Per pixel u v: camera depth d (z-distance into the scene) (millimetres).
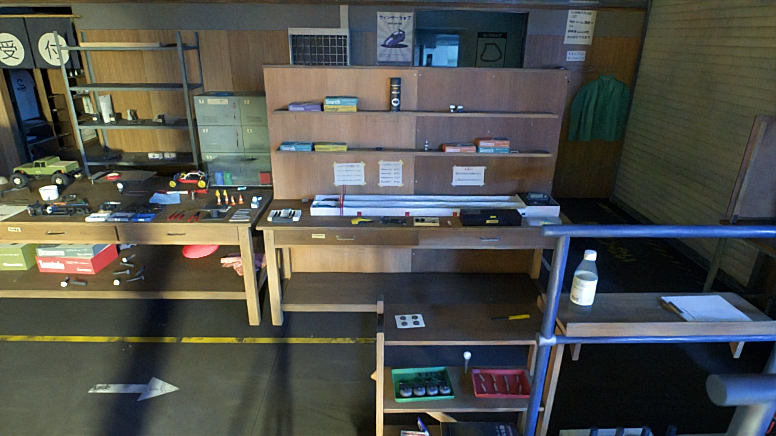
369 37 4652
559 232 1168
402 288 3078
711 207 3656
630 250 4050
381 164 3006
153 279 2956
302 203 2999
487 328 1465
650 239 4282
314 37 4424
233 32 4603
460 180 3059
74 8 4477
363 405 2301
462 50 8987
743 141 3314
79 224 2595
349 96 2838
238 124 4512
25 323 2882
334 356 2652
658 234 1176
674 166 4121
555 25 4645
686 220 3962
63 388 2359
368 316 3038
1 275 2961
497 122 2920
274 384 2429
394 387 1584
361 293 3010
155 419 2186
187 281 2941
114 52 4644
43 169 3141
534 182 3079
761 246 2521
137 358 2598
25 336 2757
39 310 3022
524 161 3021
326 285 3099
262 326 2913
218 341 2760
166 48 4230
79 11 4489
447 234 2708
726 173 3483
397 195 3092
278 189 3057
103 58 4663
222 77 4766
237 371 2517
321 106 2800
